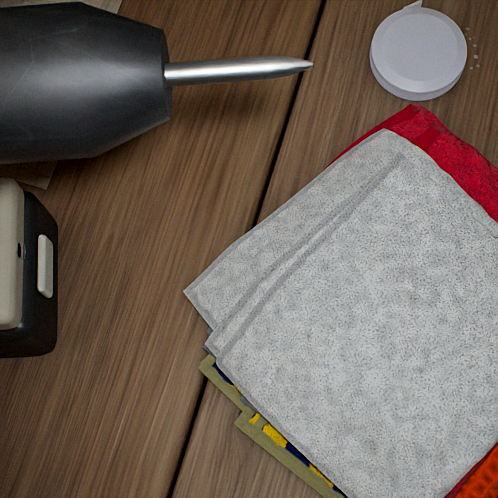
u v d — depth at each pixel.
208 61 0.230
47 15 0.219
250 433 0.411
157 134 0.462
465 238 0.397
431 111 0.460
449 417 0.369
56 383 0.427
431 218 0.400
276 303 0.399
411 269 0.393
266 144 0.458
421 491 0.366
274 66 0.229
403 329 0.386
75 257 0.445
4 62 0.213
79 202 0.453
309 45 0.480
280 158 0.456
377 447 0.377
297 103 0.465
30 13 0.220
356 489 0.383
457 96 0.462
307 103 0.464
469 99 0.461
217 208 0.449
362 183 0.418
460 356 0.380
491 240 0.396
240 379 0.405
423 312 0.387
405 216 0.401
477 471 0.388
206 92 0.468
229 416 0.419
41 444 0.418
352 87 0.466
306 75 0.469
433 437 0.368
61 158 0.235
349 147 0.442
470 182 0.419
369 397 0.379
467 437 0.365
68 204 0.453
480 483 0.385
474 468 0.376
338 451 0.386
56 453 0.417
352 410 0.381
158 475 0.412
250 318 0.405
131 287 0.439
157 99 0.224
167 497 0.412
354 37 0.474
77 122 0.218
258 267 0.417
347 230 0.404
